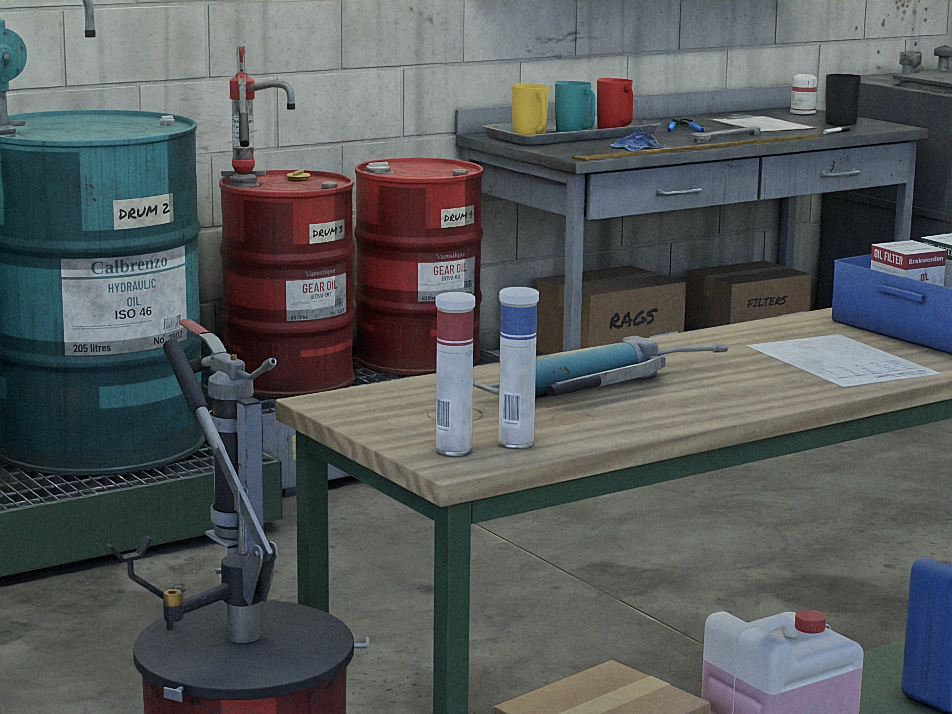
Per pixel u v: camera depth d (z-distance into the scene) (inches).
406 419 116.35
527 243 249.17
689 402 120.78
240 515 105.71
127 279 188.42
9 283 189.15
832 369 128.91
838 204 274.50
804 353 132.95
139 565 189.50
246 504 104.95
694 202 230.49
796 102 260.75
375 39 229.14
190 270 195.38
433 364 221.97
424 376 125.89
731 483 216.76
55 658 167.45
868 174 246.39
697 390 123.51
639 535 199.86
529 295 108.53
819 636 133.67
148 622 175.59
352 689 162.23
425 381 124.71
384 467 109.53
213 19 216.46
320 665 104.85
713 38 259.17
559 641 172.73
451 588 107.05
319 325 210.95
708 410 119.10
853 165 244.46
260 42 220.51
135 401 192.00
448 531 106.06
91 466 192.14
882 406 123.45
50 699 159.37
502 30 239.28
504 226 246.40
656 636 174.11
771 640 129.20
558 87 236.24
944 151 256.09
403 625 175.81
